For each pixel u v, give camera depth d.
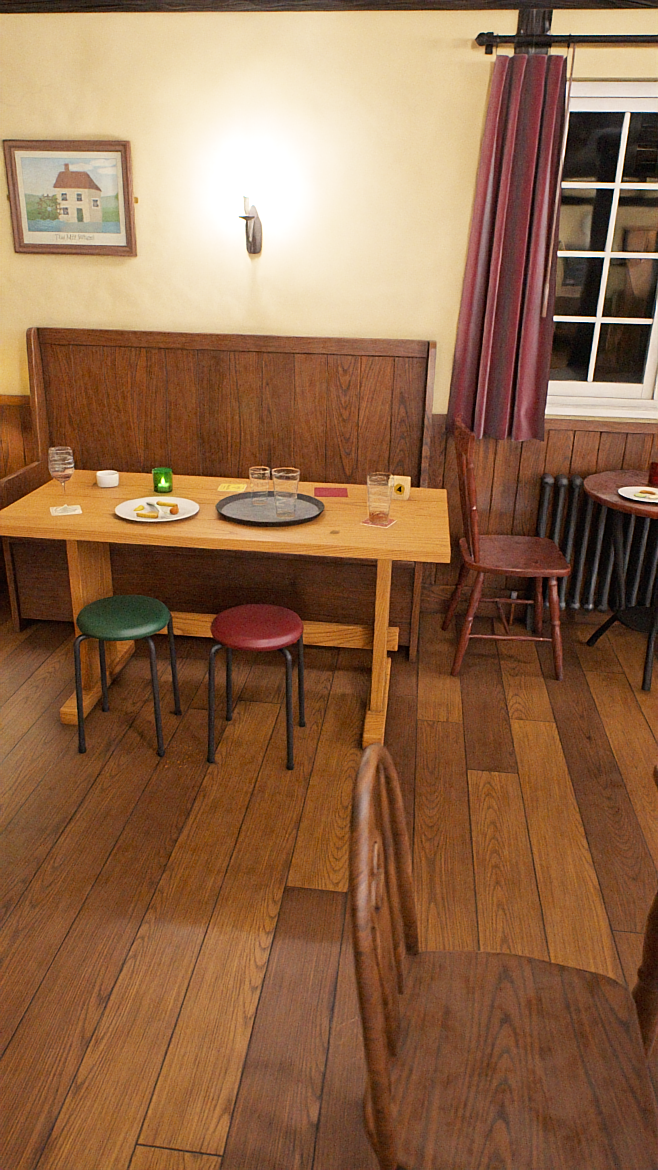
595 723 2.949
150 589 3.406
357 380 3.435
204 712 2.960
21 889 2.127
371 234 3.262
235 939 1.988
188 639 3.510
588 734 2.879
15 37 3.154
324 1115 1.588
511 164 3.076
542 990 1.317
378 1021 0.984
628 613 3.339
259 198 3.262
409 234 3.245
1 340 3.598
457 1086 1.162
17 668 3.236
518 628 3.688
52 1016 1.778
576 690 3.171
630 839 2.363
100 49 3.135
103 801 2.472
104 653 2.860
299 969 1.909
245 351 3.439
